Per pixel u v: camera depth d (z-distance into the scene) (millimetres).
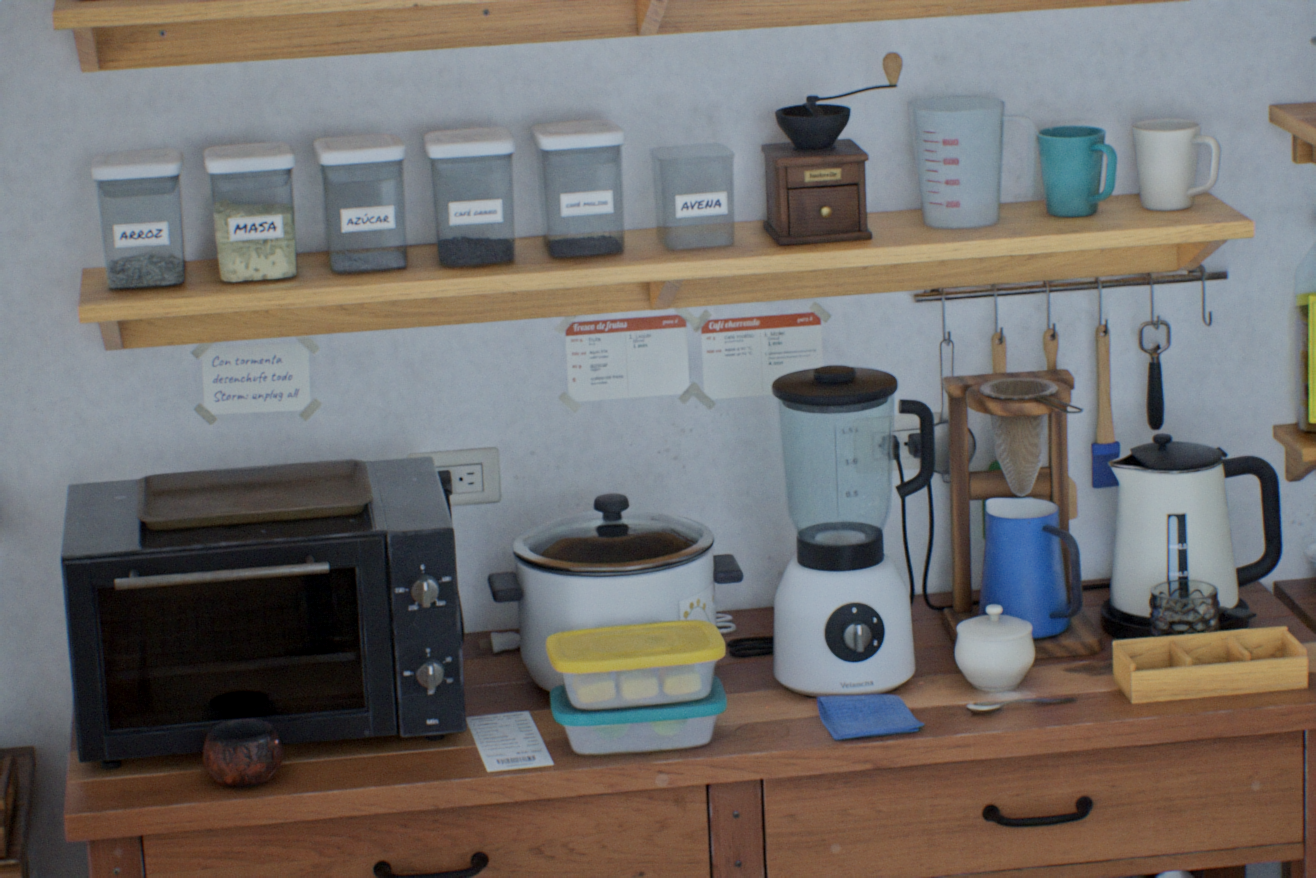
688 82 4368
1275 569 4630
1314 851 4171
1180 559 4299
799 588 4171
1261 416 4576
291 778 4001
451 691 4060
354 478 4229
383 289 4152
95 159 4183
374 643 4031
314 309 4348
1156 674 4114
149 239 4157
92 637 3984
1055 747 4062
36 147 4278
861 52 4389
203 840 3978
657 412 4465
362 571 4009
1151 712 4087
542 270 4183
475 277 4165
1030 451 4273
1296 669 4136
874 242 4254
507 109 4346
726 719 4129
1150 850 4140
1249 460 4348
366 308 4357
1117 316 4517
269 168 4147
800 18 4344
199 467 4401
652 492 4489
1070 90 4437
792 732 4075
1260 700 4110
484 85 4335
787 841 4075
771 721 4115
